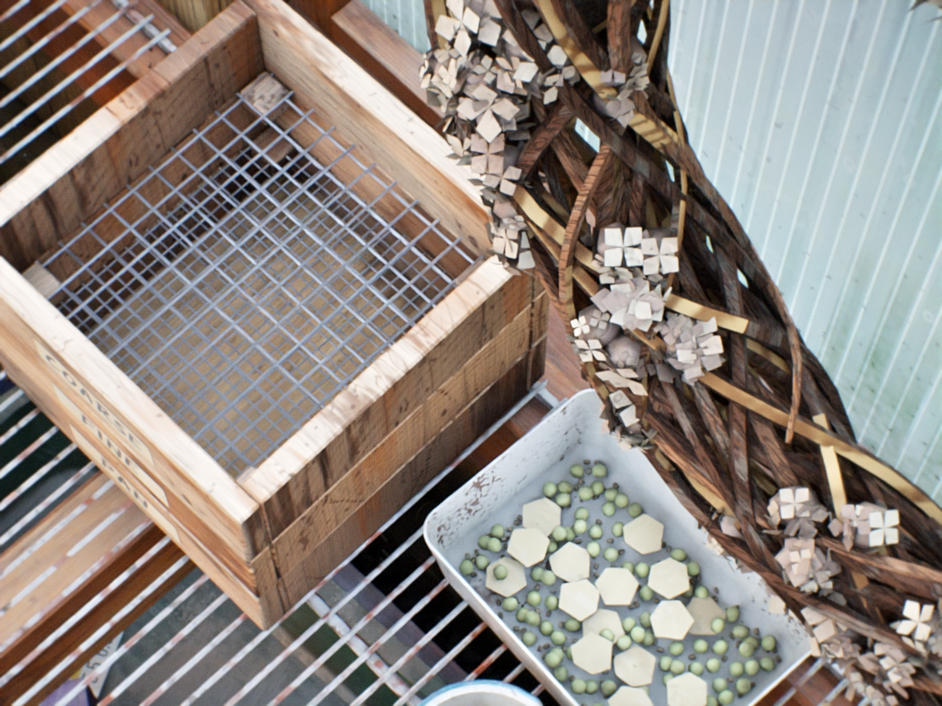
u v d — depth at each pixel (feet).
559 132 2.257
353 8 3.583
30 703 3.383
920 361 2.948
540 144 2.274
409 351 2.834
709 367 2.417
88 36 3.560
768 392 2.498
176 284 3.348
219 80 3.100
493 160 2.331
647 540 3.148
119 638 4.667
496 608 3.146
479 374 3.065
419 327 2.848
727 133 2.931
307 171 3.366
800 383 2.494
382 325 3.319
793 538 2.488
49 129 6.145
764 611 3.116
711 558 3.153
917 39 2.437
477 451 3.524
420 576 5.705
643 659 3.078
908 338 2.930
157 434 2.785
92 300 3.263
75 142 2.964
